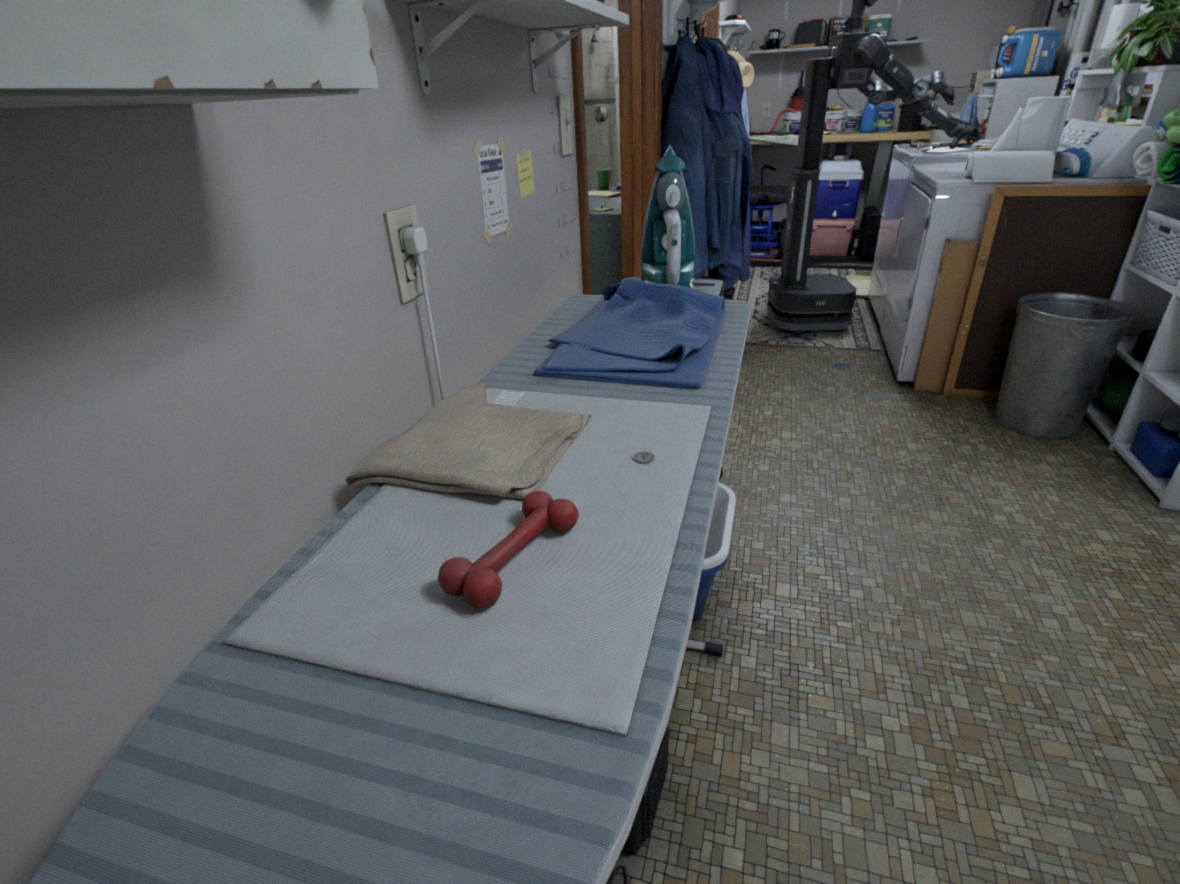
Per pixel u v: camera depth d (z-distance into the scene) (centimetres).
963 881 111.7
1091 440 244.0
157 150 48.2
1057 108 241.1
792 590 178.4
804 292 350.3
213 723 43.0
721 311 117.1
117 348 46.7
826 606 172.3
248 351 58.6
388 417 81.7
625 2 208.1
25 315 40.8
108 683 48.6
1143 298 243.4
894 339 308.9
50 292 42.0
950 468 230.8
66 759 46.1
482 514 63.2
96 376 45.5
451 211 92.1
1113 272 244.4
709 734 139.5
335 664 46.7
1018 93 392.5
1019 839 117.5
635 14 208.0
